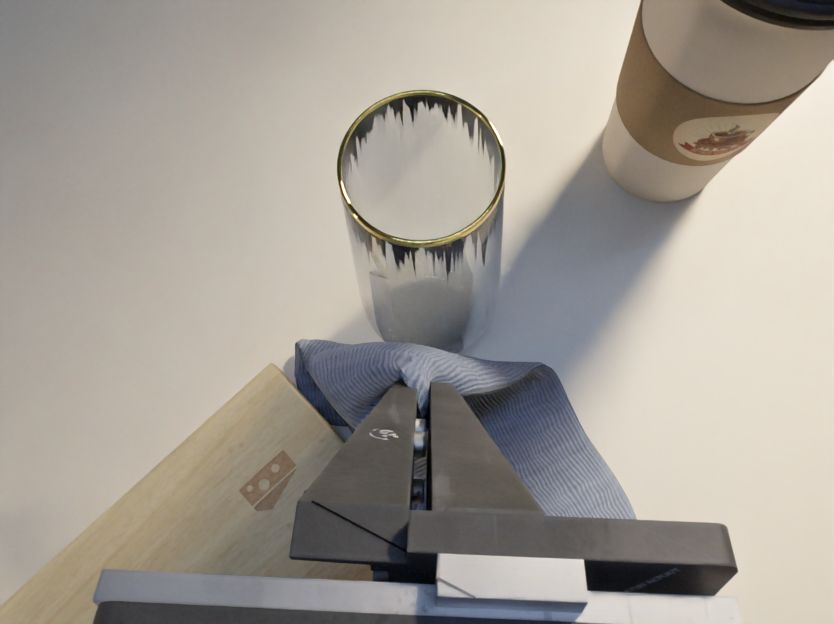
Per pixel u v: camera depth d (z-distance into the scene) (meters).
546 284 0.345
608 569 0.113
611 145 0.341
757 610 0.306
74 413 0.338
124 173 0.368
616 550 0.111
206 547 0.300
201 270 0.354
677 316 0.339
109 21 0.392
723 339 0.335
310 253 0.354
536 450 0.320
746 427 0.325
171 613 0.108
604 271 0.346
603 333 0.338
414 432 0.167
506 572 0.109
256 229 0.358
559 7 0.383
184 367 0.342
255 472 0.307
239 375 0.340
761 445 0.323
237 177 0.365
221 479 0.307
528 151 0.363
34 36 0.391
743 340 0.335
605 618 0.110
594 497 0.310
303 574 0.296
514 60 0.376
